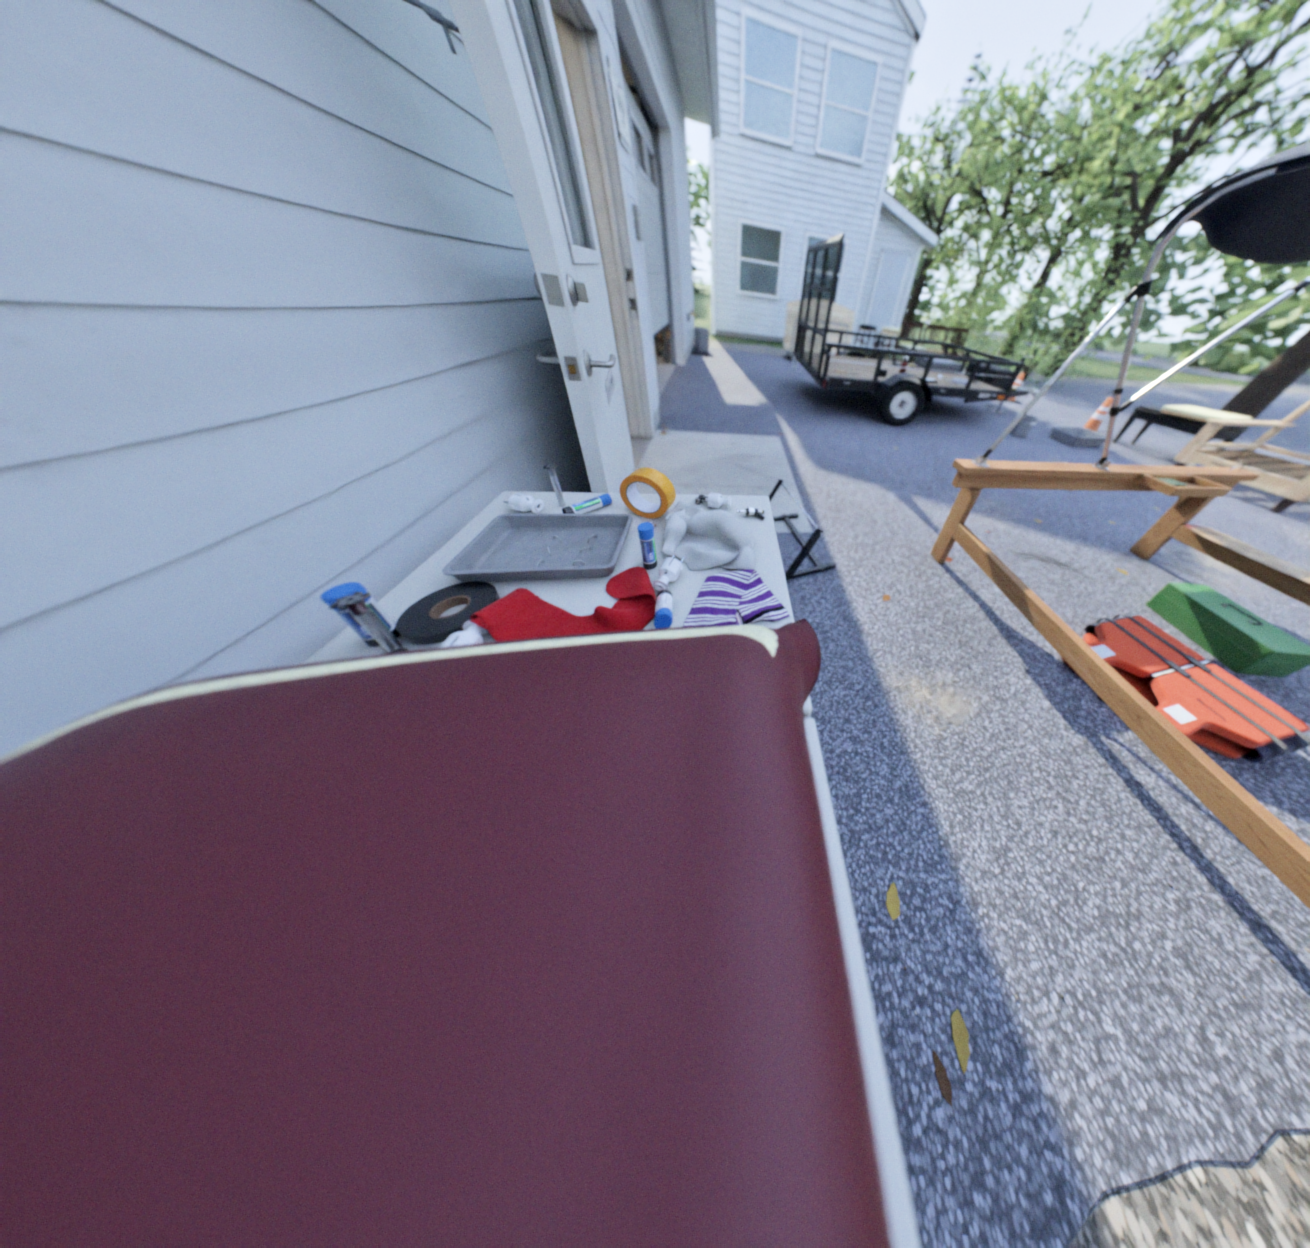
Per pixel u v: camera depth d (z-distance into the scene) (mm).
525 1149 164
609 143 1883
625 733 272
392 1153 164
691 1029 181
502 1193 160
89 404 388
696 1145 165
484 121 898
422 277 696
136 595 412
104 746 265
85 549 387
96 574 391
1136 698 1047
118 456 401
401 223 663
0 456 358
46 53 401
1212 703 1280
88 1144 171
